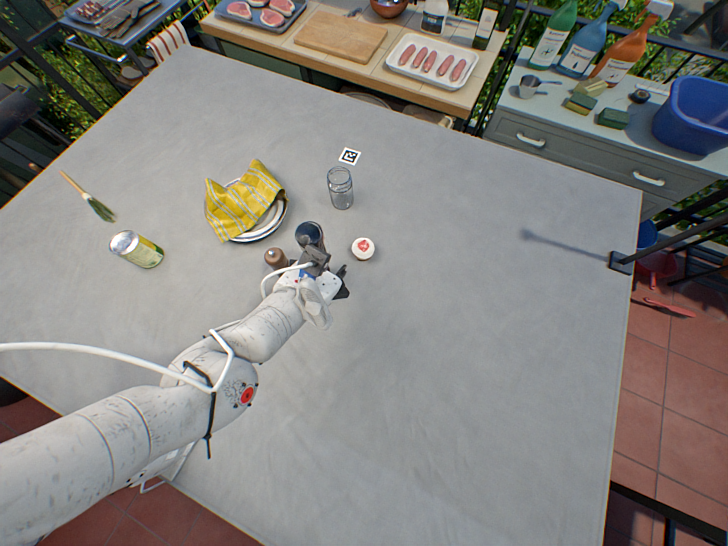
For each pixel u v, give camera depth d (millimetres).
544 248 829
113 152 975
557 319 751
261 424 663
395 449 643
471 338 734
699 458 1396
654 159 1054
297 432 657
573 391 685
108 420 212
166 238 849
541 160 951
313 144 983
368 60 1151
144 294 784
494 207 882
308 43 1177
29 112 1319
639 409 1479
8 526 159
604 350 721
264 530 590
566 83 1163
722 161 1008
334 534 587
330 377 701
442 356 718
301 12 1284
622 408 1481
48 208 891
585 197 894
